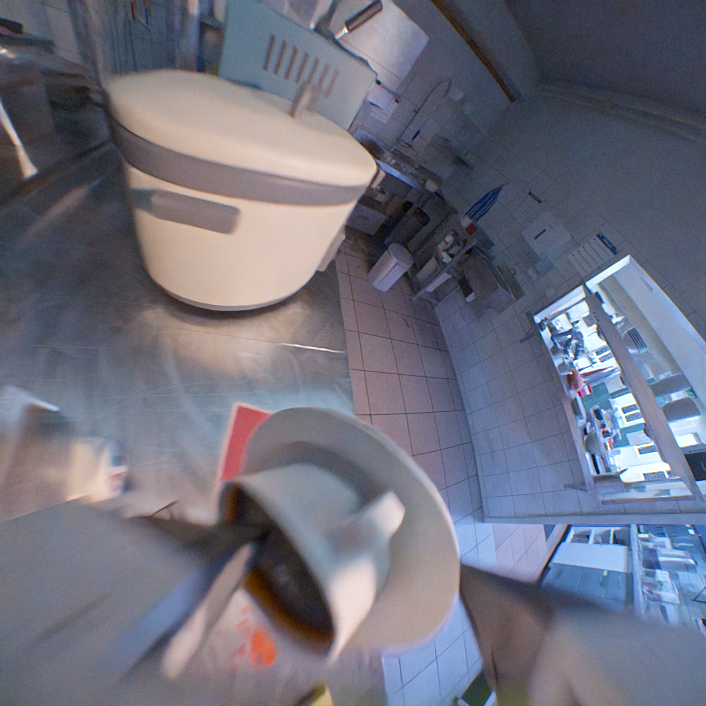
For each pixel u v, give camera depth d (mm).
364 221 2320
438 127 1724
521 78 1080
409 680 645
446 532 70
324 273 480
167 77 110
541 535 1719
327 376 370
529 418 1366
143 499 172
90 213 263
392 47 811
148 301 273
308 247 283
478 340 1909
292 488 88
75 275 218
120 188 318
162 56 872
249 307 333
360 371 1568
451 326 2220
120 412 199
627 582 859
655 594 749
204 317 312
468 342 2010
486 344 1826
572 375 1164
